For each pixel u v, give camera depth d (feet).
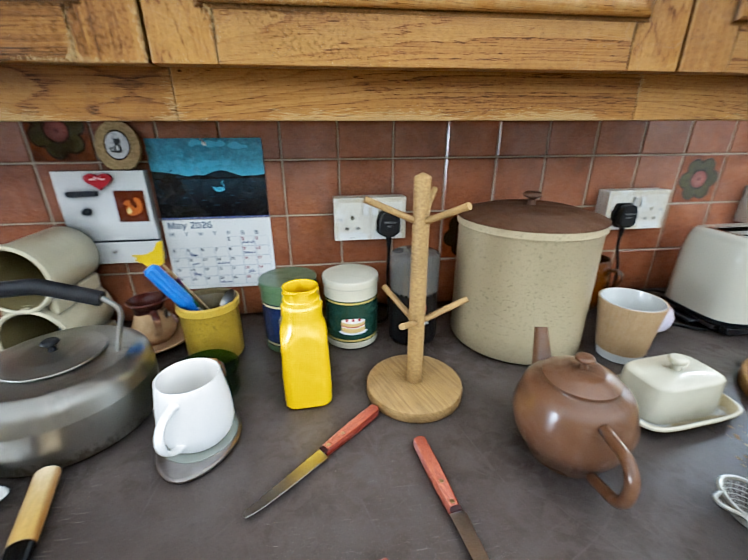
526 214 1.956
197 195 2.377
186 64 1.184
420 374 1.855
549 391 1.382
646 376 1.682
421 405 1.724
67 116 1.327
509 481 1.419
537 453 1.442
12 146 2.152
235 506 1.330
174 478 1.408
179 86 1.337
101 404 1.496
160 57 1.163
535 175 2.628
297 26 1.180
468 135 2.465
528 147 2.547
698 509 1.312
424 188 1.505
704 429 1.660
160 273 1.927
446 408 1.716
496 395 1.877
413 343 1.779
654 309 2.121
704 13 1.324
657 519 1.279
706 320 2.440
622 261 2.989
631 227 2.749
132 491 1.386
